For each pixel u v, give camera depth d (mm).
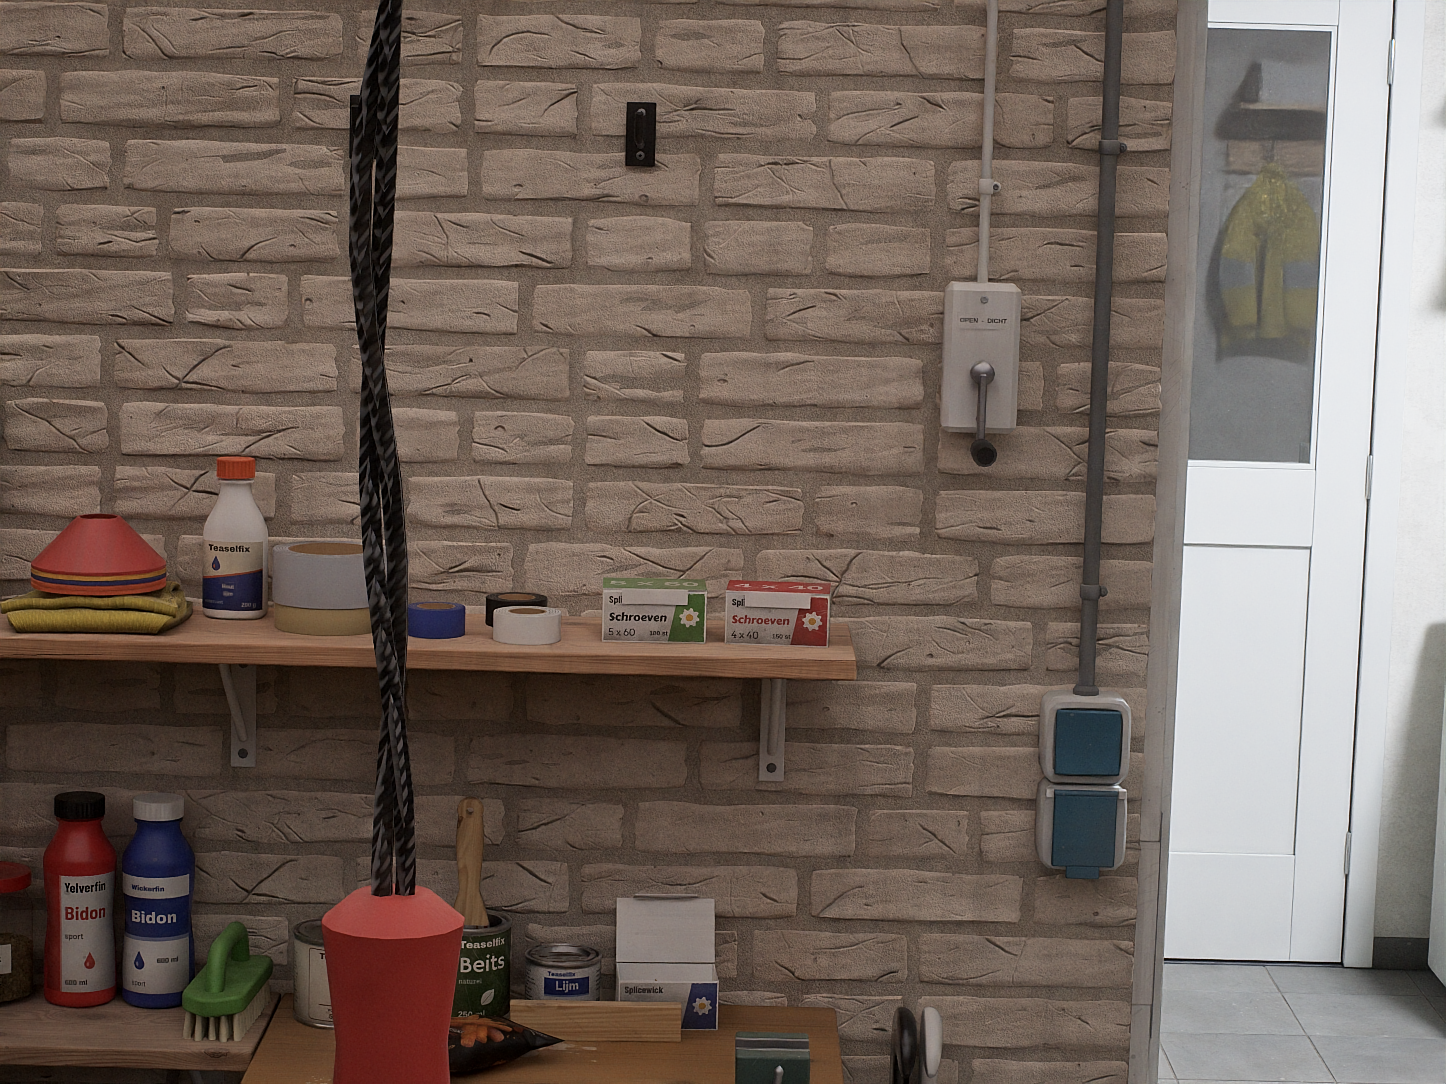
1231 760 6629
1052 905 3064
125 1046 2885
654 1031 2944
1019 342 2991
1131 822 3053
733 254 2977
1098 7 2947
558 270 2983
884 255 2980
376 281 680
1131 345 2990
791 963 3074
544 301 2985
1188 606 6583
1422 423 6516
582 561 3020
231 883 3063
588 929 3070
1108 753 2984
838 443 3004
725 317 2987
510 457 3006
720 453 3004
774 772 3040
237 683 3029
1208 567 6572
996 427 2959
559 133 2962
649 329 2989
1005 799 3053
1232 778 6634
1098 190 2970
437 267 2983
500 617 2864
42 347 2991
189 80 2956
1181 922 6667
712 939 3047
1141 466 3005
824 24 2950
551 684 3035
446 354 2992
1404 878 6649
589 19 2948
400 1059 690
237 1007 2905
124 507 3012
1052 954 3072
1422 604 6568
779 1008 3065
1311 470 6535
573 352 2994
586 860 3062
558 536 3018
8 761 3047
